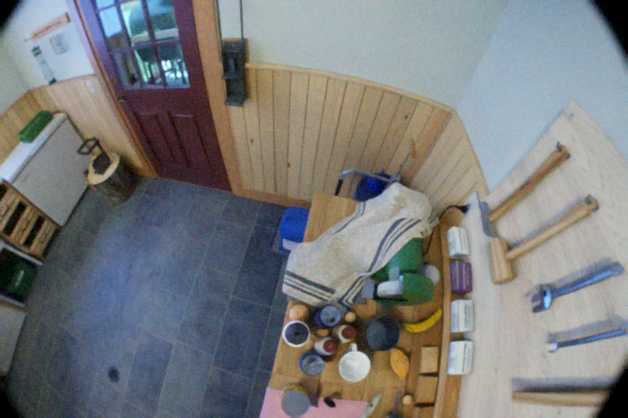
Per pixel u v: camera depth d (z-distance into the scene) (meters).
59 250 1.453
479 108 0.717
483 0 0.470
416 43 0.726
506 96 0.544
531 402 0.199
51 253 1.416
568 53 0.257
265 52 0.905
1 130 0.885
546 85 0.358
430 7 0.579
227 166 1.683
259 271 1.643
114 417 0.862
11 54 0.697
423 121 1.029
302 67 0.941
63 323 1.127
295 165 1.522
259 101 1.143
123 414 0.898
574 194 0.267
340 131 1.218
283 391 0.524
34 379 0.763
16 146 1.103
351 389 0.561
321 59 0.898
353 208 0.910
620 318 0.120
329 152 1.366
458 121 0.850
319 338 0.632
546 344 0.252
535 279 0.341
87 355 1.059
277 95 1.095
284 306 1.524
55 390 0.799
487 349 0.417
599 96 0.200
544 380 0.218
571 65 0.258
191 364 1.223
